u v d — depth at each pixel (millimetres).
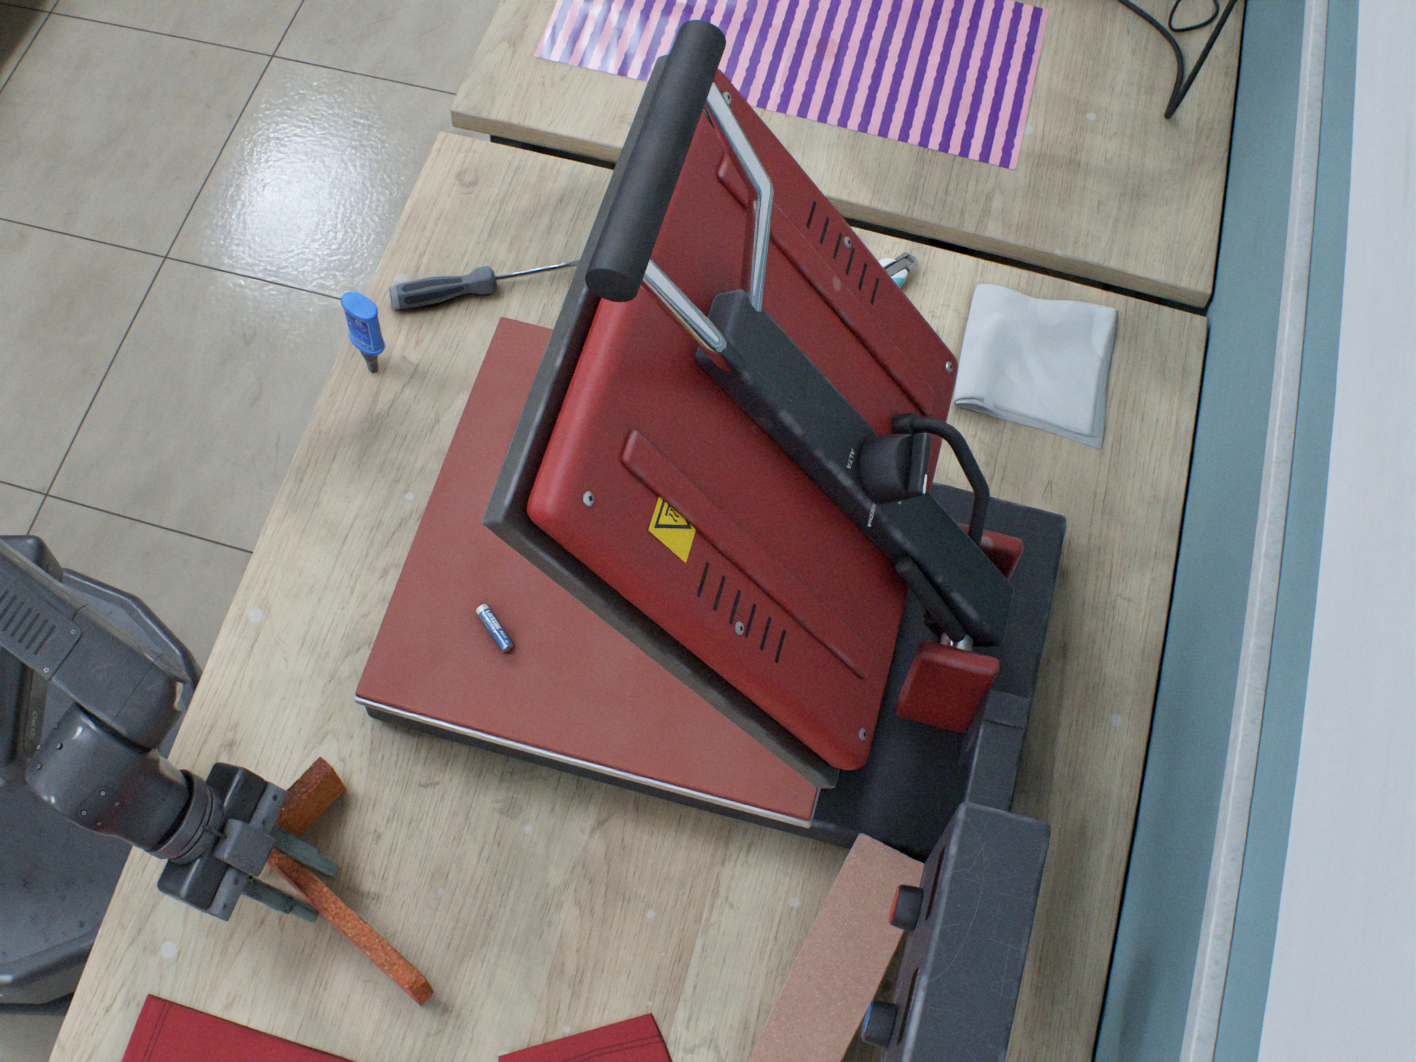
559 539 985
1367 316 1095
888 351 1249
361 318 1501
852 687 1181
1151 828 1370
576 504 971
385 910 1365
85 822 1157
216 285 2602
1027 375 1622
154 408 2495
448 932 1359
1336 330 1170
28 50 2823
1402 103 1118
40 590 1149
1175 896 1225
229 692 1447
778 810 1295
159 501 2424
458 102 1761
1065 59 1824
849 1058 1324
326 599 1492
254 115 2764
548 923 1366
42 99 2771
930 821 1362
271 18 2868
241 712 1439
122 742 1162
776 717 1140
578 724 1321
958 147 1756
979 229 1708
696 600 1051
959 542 1266
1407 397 967
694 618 1050
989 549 1331
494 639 1344
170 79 2797
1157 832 1344
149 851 1215
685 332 965
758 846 1403
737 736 1321
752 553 1093
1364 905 823
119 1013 1314
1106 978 1380
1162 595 1525
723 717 1328
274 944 1348
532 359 1474
